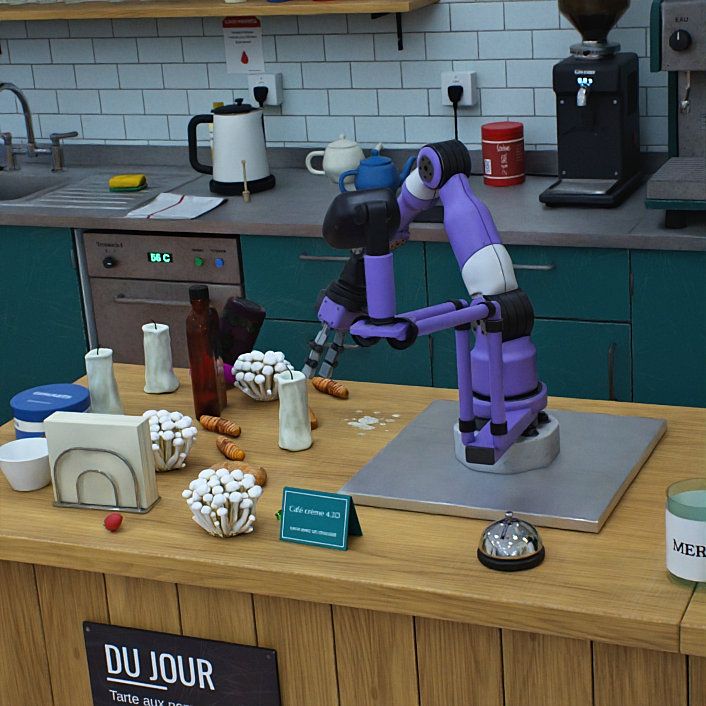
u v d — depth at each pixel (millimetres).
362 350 3885
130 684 2182
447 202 2181
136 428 2140
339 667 2038
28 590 2211
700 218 3587
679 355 3561
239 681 2103
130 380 2722
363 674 2026
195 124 4195
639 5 3938
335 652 2039
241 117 4146
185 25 4462
